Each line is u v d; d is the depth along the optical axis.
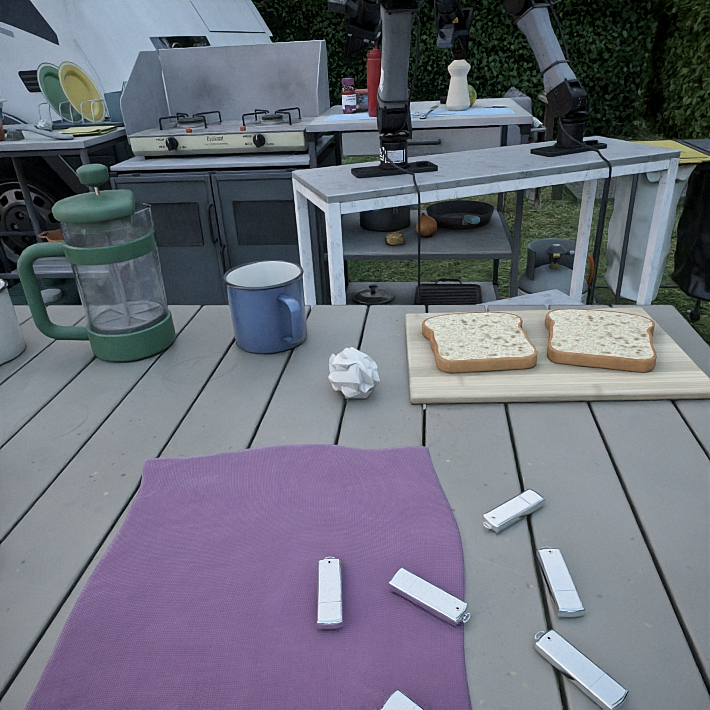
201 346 0.689
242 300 0.635
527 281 2.037
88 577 0.392
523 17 1.417
